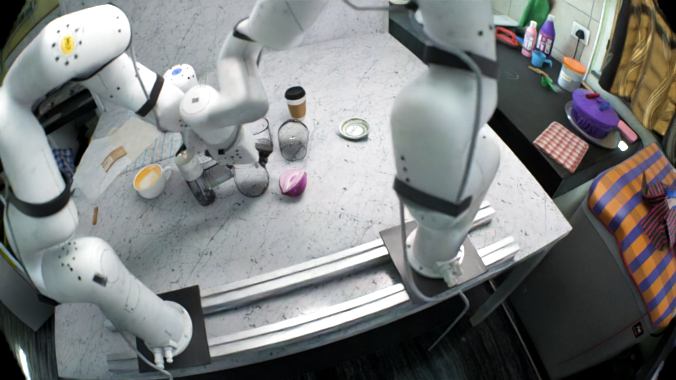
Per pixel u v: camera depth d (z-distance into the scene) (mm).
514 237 709
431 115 304
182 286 671
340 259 668
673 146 692
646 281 532
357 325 608
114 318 380
